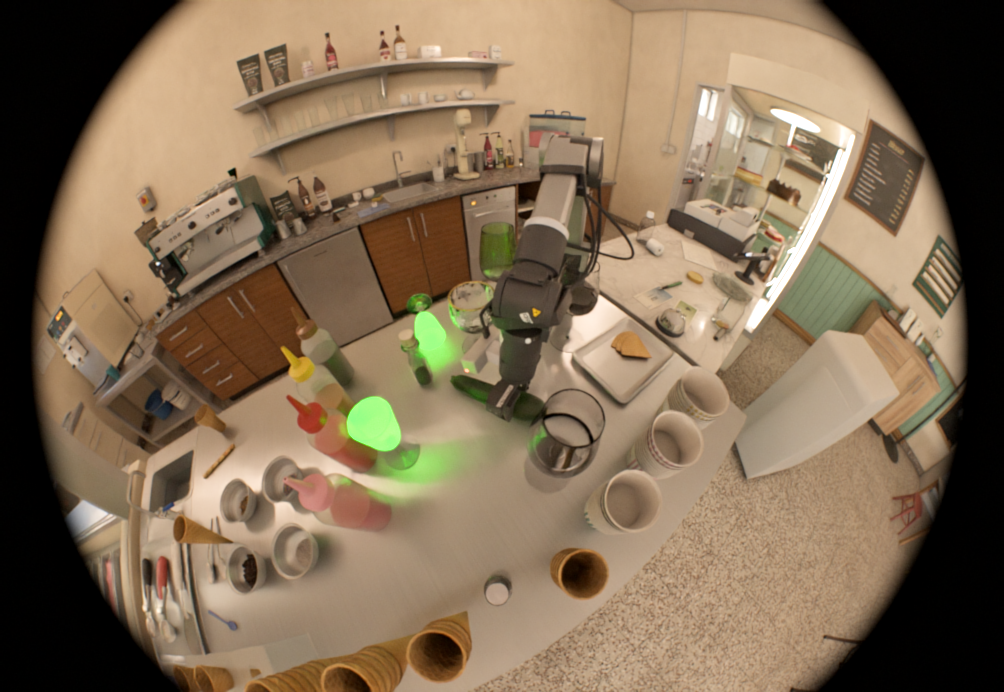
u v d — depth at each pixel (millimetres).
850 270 1026
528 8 1138
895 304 646
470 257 1991
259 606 193
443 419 453
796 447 691
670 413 318
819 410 600
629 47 1691
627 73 1948
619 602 736
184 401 1145
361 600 241
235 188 817
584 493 354
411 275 1790
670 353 521
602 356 536
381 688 82
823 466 876
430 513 341
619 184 3014
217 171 914
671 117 1915
